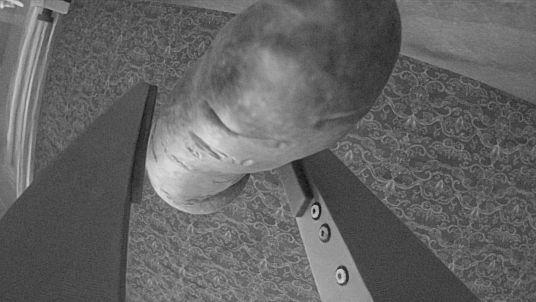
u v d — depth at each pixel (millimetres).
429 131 362
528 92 292
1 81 2090
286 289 403
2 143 1996
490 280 333
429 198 360
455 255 349
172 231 449
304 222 61
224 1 373
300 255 399
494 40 210
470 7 178
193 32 442
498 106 339
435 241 356
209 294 433
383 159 376
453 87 355
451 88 355
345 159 387
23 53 1959
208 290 434
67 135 519
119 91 478
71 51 522
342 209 56
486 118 343
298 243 400
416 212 364
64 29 534
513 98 333
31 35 1978
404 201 368
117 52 483
